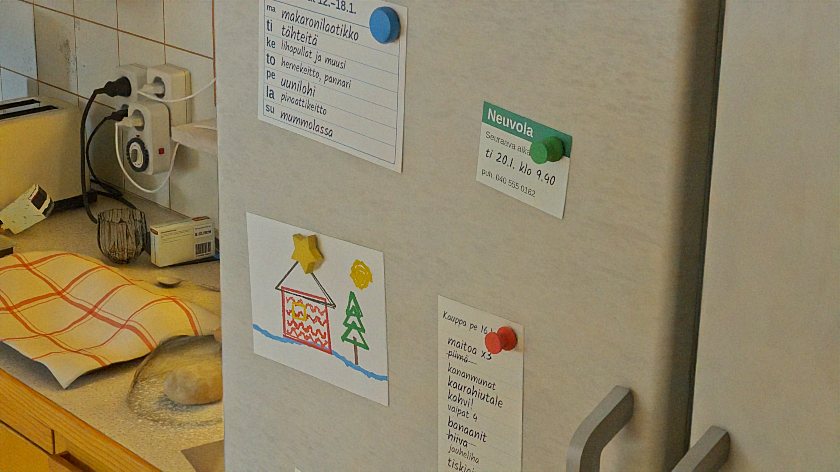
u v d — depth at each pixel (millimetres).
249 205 1625
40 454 2284
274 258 1610
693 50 1178
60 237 2838
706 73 1194
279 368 1645
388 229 1468
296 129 1538
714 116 1233
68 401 2205
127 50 2989
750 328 1180
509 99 1317
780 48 1109
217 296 2585
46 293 2486
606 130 1245
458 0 1337
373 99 1444
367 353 1529
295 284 1593
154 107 2827
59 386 2250
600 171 1258
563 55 1262
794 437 1170
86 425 2135
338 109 1484
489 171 1351
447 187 1396
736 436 1211
